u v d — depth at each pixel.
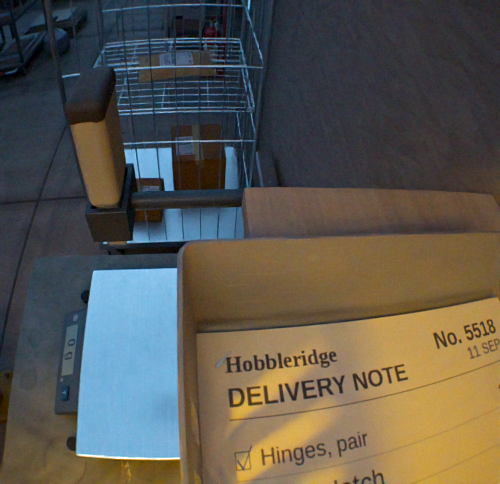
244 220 0.243
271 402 0.157
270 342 0.174
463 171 0.326
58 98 2.814
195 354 0.161
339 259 0.156
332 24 0.653
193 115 2.743
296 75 0.938
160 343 0.654
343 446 0.146
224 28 2.834
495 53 0.250
